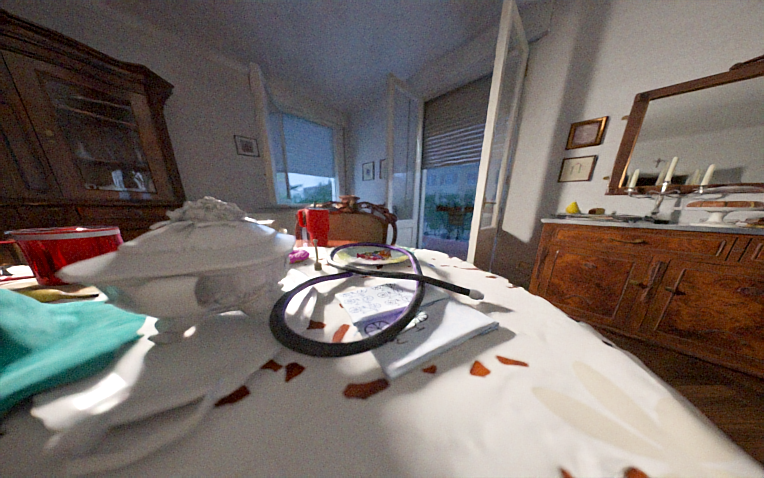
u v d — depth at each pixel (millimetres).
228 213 247
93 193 1440
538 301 347
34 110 1228
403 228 2420
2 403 139
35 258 350
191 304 167
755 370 823
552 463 127
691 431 142
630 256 1010
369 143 2961
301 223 775
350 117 3168
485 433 143
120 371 184
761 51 930
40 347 186
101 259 177
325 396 168
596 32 1264
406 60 2079
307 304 301
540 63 1476
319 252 670
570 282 1196
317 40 1847
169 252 187
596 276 1110
